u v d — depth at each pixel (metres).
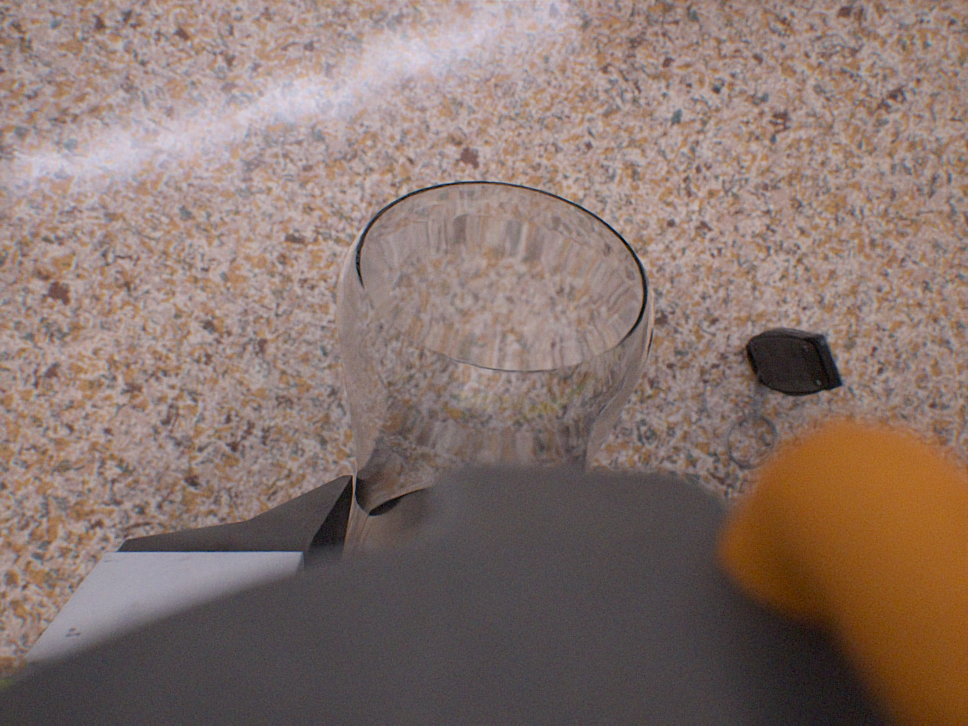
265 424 0.368
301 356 0.370
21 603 0.352
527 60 0.387
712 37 0.401
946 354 0.419
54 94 0.355
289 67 0.370
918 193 0.417
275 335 0.368
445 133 0.380
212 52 0.365
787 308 0.406
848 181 0.411
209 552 0.142
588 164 0.391
